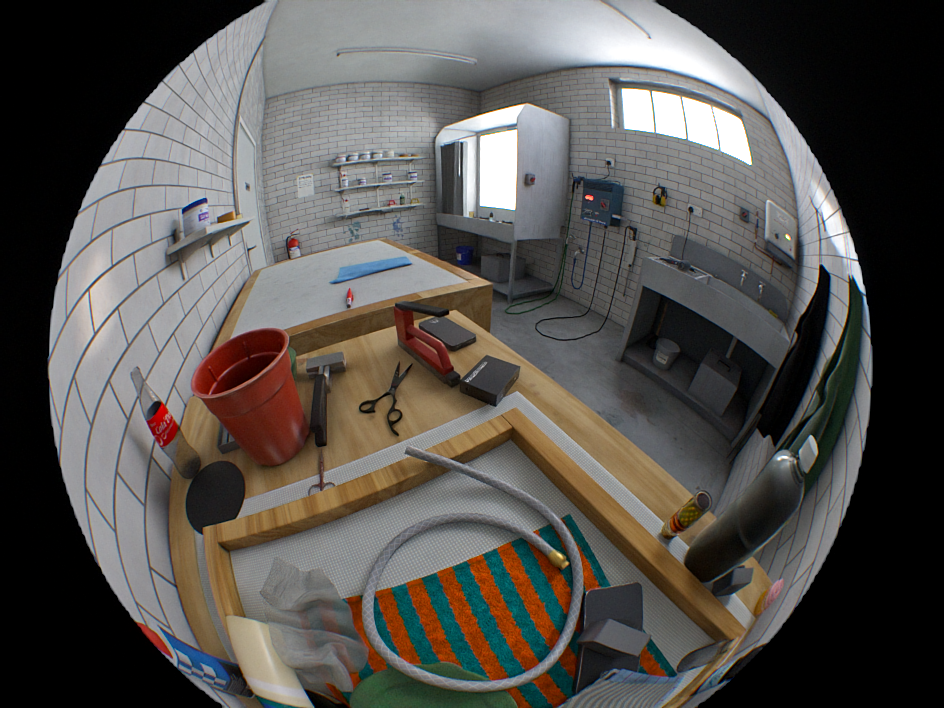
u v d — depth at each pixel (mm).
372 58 1412
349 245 1572
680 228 1685
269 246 2571
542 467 344
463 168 2984
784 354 767
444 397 474
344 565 240
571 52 1135
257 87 884
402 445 389
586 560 240
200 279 638
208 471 304
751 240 1075
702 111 784
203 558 184
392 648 163
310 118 2047
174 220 385
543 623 186
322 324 662
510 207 3336
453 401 466
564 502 309
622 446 375
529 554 255
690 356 1998
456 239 4125
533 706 93
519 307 2923
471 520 288
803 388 394
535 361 2103
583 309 2941
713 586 147
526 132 1957
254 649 77
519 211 2430
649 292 1905
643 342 2197
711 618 94
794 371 450
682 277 1378
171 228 376
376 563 238
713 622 85
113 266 121
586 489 292
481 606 208
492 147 3102
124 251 154
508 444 390
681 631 117
